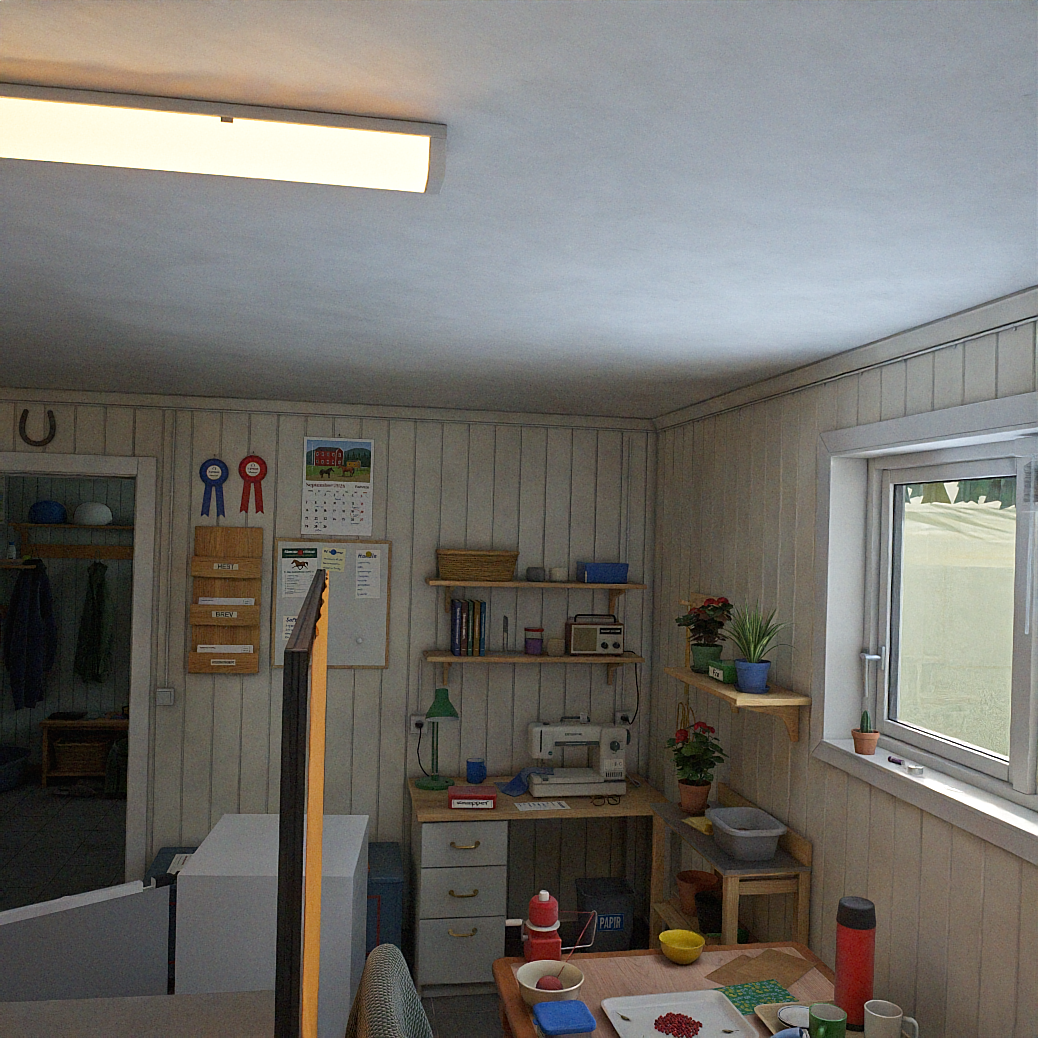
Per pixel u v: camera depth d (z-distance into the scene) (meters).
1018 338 2.033
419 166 1.249
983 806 2.111
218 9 0.975
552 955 2.428
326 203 1.568
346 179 1.272
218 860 2.851
